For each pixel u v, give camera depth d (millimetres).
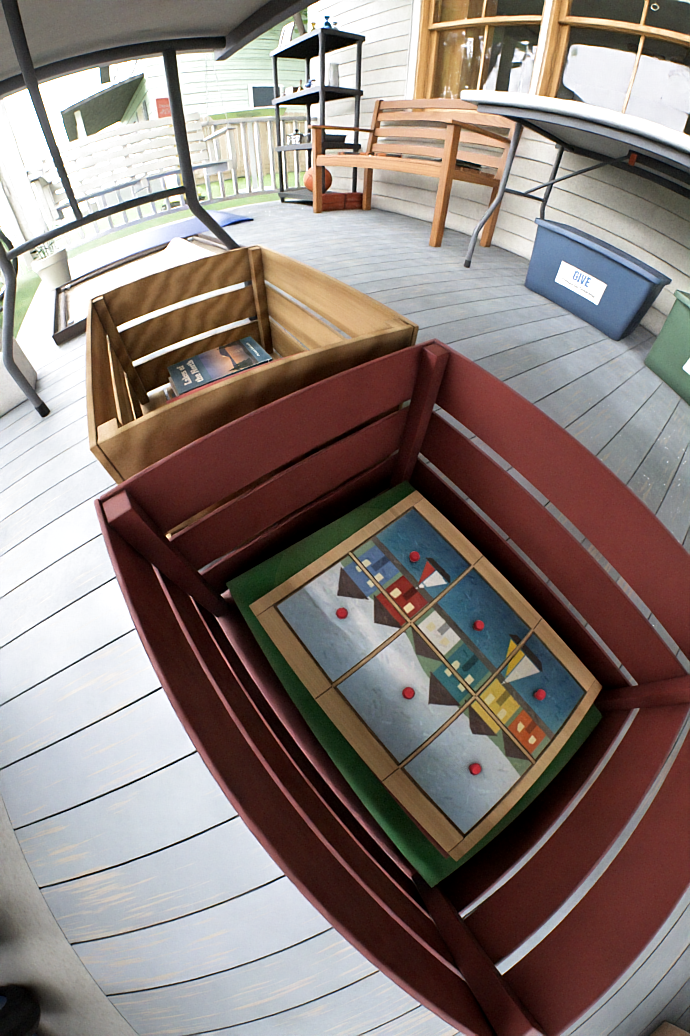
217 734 143
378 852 222
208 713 153
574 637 316
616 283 739
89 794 265
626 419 628
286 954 180
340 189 2080
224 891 222
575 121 399
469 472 347
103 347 379
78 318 899
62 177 242
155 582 218
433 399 325
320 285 394
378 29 736
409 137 1244
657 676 222
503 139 842
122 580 159
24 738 286
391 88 1087
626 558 219
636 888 80
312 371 280
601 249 697
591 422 607
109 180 1250
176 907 203
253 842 258
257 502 304
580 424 600
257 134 1614
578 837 159
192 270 460
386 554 322
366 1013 128
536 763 215
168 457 204
